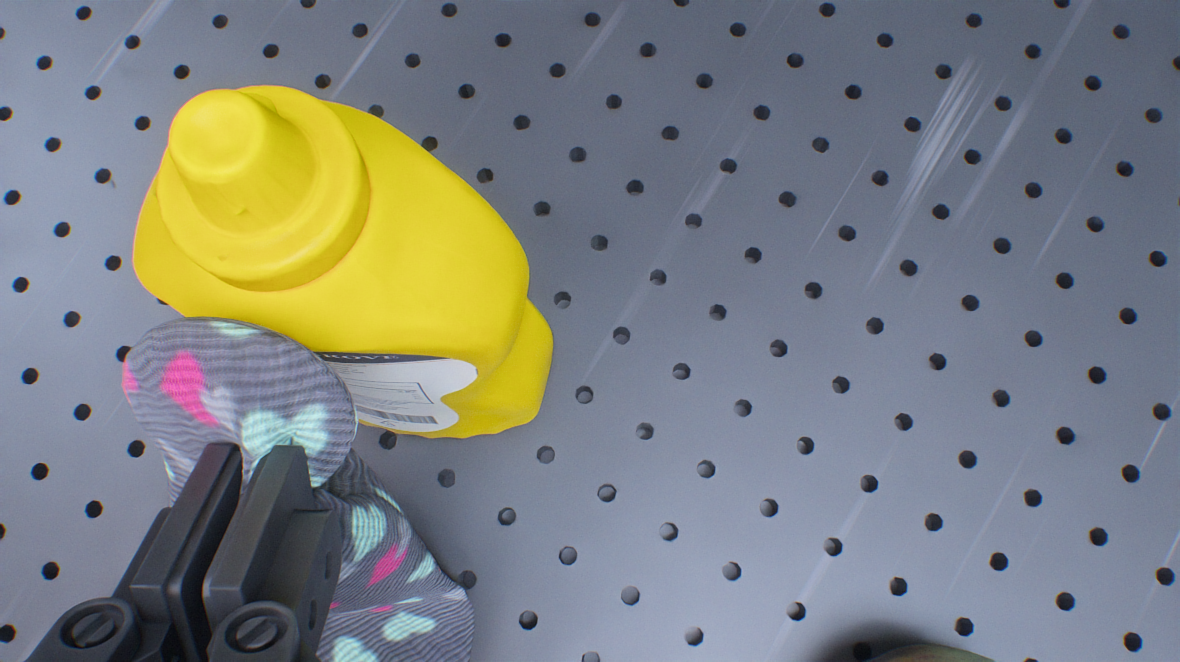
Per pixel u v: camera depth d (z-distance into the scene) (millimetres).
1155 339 357
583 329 364
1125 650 335
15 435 362
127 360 202
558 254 371
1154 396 353
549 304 367
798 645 338
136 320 370
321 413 196
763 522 348
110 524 354
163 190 197
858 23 388
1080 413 352
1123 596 338
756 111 386
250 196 182
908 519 346
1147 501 345
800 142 378
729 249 369
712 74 385
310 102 200
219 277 198
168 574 162
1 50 397
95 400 364
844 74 383
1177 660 333
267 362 189
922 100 380
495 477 354
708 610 342
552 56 389
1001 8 387
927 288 364
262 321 210
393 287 215
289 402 192
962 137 376
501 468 354
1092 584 340
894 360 359
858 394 356
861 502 348
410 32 393
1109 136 375
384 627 324
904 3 389
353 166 198
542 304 367
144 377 200
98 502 361
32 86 393
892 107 380
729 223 372
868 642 338
